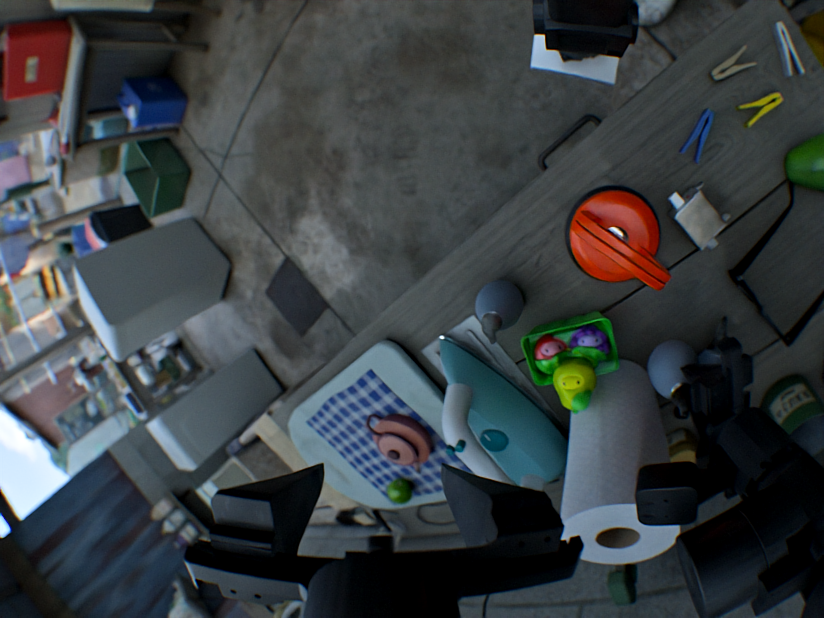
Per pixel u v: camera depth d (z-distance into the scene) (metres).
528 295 0.421
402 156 1.203
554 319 0.418
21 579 0.825
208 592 1.465
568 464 0.328
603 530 0.241
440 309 0.488
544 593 0.440
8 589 0.659
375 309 1.589
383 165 1.251
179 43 1.139
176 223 1.818
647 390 0.345
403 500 0.629
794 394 0.250
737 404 0.168
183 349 2.913
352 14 0.994
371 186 1.314
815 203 0.194
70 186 3.113
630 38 0.143
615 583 0.282
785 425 0.244
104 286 1.311
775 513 0.092
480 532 0.132
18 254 2.199
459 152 1.109
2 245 2.053
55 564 1.079
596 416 0.333
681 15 0.565
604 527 0.240
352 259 1.518
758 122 0.202
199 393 1.774
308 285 1.713
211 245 1.906
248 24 1.162
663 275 0.256
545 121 0.938
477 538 0.134
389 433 0.560
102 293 1.287
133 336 1.452
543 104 0.914
